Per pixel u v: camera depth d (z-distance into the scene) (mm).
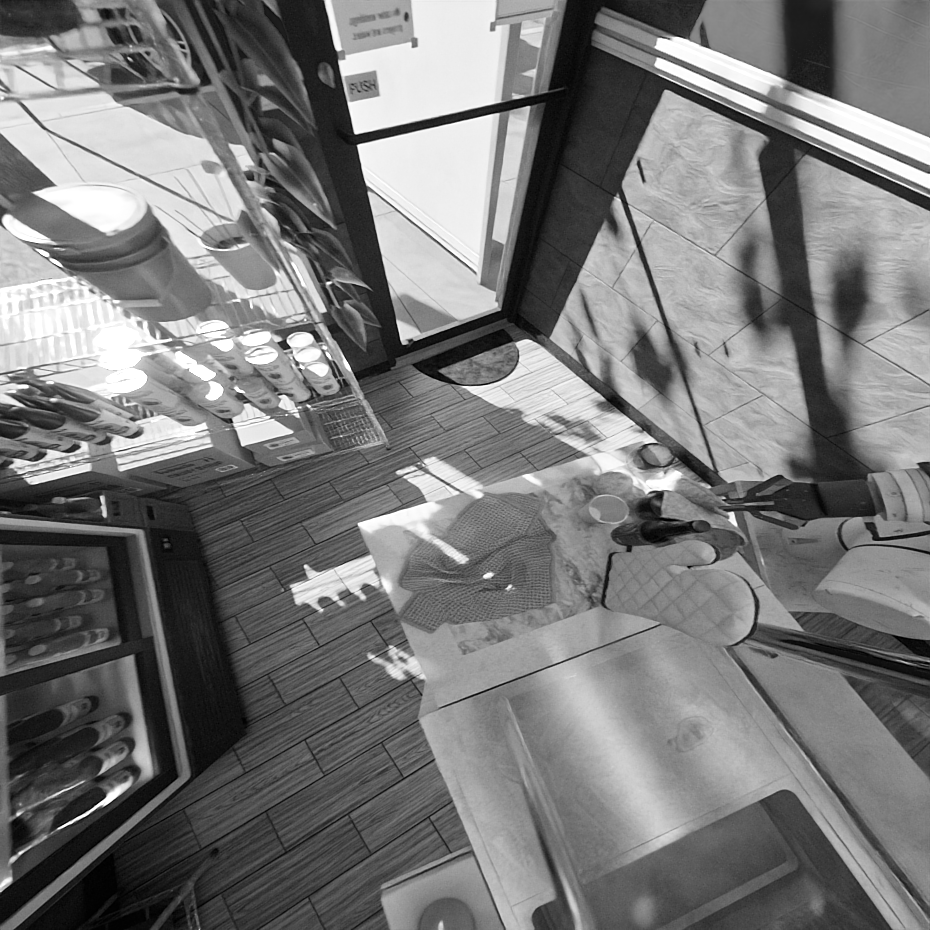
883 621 589
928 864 505
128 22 388
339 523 1597
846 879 520
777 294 1014
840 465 1188
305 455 1524
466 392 1906
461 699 578
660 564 507
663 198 1079
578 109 1101
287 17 684
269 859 1142
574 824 513
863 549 649
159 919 925
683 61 848
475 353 2006
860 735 565
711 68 813
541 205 1400
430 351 2009
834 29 671
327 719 1298
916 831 519
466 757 542
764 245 964
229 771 1231
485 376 1941
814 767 531
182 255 672
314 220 1051
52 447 973
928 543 594
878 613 581
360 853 1153
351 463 1719
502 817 514
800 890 583
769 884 603
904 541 615
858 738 564
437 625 606
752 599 358
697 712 573
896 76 653
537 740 553
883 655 354
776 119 790
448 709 567
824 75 713
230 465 1430
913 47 623
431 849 1161
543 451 1771
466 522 668
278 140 523
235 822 1177
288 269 646
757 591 652
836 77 703
